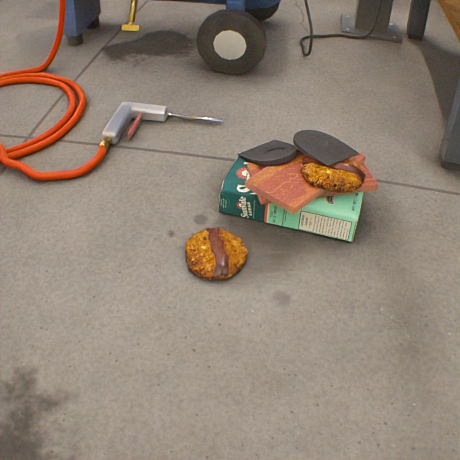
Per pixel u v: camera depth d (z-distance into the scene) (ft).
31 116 2.897
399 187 2.525
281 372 1.778
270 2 3.171
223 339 1.871
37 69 3.264
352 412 1.667
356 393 1.720
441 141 2.848
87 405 1.652
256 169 2.303
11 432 1.550
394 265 2.151
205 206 2.374
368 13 3.835
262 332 1.898
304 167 2.202
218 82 3.203
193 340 1.863
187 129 2.812
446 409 1.665
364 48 3.704
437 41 3.958
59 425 1.589
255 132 2.811
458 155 2.586
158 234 2.238
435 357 1.823
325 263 2.149
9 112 2.934
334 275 2.104
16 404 1.628
